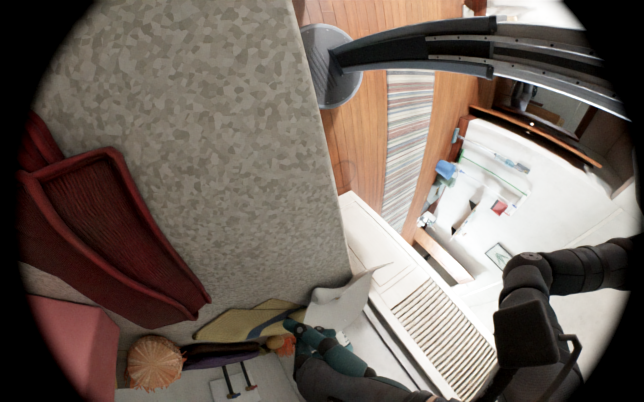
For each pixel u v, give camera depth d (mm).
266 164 60
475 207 1903
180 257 60
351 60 460
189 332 126
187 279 69
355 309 247
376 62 387
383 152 1371
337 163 1209
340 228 118
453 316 614
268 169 62
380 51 335
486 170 1600
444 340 513
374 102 983
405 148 1479
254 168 58
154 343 82
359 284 253
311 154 67
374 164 1418
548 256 88
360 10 475
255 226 77
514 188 1298
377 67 406
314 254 125
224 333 164
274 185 68
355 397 58
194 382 206
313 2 388
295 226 92
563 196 653
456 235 2751
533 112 2308
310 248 116
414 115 1232
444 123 1545
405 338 583
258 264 99
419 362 470
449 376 364
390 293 785
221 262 81
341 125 1004
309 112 54
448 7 488
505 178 1388
